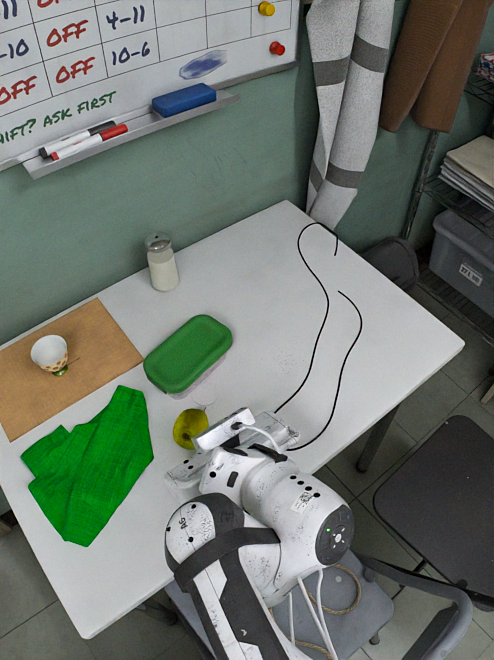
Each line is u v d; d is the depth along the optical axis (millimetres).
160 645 1232
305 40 951
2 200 754
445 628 665
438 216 1791
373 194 1552
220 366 944
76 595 675
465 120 1626
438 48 1048
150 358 866
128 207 952
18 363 916
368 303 1062
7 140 680
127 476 783
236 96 849
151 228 1032
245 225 1197
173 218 1056
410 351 990
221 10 769
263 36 863
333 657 466
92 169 838
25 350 935
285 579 524
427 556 999
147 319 1004
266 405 898
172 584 939
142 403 871
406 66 1120
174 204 1031
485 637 1275
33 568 1327
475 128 1716
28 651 1182
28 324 966
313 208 1278
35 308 953
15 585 1290
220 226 1177
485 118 1716
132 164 890
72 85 694
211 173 1042
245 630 402
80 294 1015
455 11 969
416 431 1688
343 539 535
